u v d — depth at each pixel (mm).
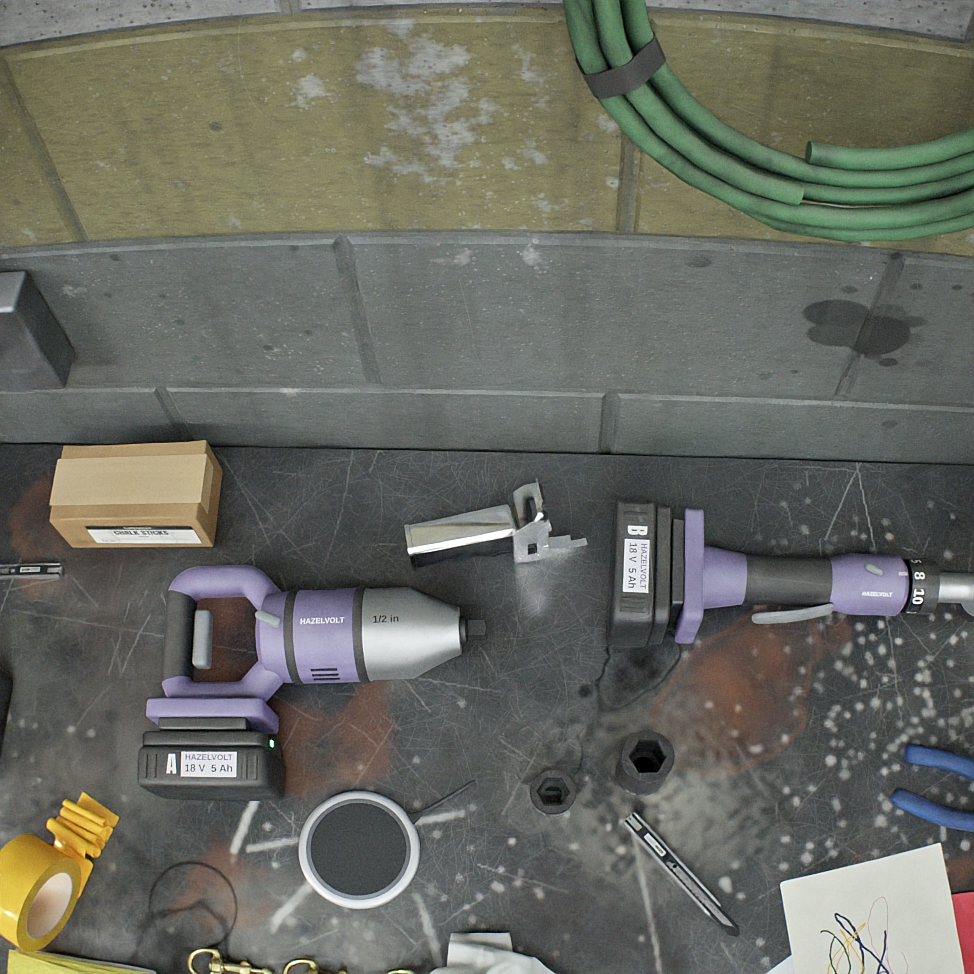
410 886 819
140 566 961
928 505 950
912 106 586
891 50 549
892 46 546
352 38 577
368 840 831
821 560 875
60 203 712
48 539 978
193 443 948
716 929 789
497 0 547
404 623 843
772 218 567
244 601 941
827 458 980
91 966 775
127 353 883
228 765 799
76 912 812
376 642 842
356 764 869
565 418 947
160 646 924
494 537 891
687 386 888
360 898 809
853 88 580
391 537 963
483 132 643
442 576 943
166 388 936
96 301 817
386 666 849
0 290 766
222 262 770
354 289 801
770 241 721
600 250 738
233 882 824
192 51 584
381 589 874
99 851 834
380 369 890
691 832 828
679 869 808
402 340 851
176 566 959
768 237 712
